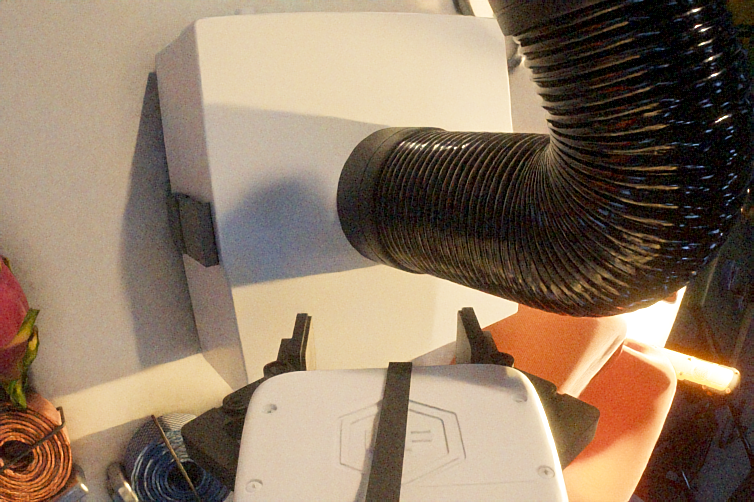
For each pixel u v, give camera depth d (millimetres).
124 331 338
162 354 355
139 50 313
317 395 177
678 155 127
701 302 1100
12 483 277
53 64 284
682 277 157
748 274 1419
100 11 293
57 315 310
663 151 128
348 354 312
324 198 287
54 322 310
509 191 196
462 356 246
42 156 291
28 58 274
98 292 325
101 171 314
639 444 605
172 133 303
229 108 250
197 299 334
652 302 170
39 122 286
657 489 3502
